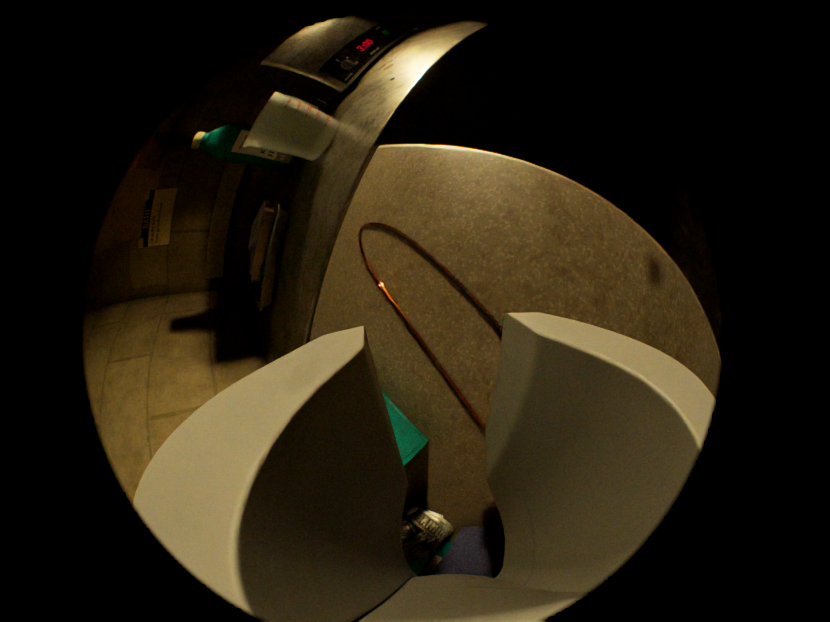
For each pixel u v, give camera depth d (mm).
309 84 107
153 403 140
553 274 78
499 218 90
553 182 64
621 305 55
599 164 337
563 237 70
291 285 264
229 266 526
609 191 367
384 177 135
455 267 112
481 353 109
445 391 126
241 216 453
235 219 441
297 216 243
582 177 442
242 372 362
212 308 451
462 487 124
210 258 422
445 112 165
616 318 58
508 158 76
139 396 113
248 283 546
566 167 477
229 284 564
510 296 94
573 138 362
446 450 130
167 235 243
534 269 84
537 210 76
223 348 376
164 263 281
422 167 112
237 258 536
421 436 139
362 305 166
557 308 79
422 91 102
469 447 118
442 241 114
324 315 208
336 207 178
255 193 437
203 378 280
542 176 67
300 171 243
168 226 230
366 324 166
